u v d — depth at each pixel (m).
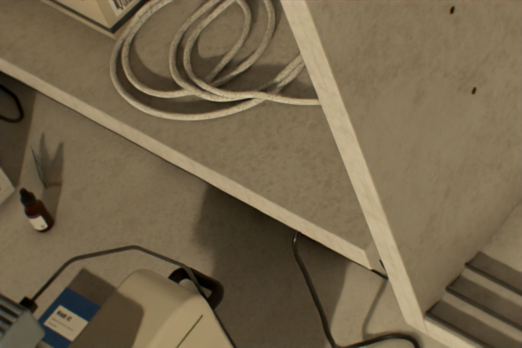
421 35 0.723
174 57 1.082
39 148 2.144
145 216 1.981
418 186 0.775
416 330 1.715
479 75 0.780
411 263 0.800
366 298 1.770
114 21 1.114
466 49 0.760
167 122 1.042
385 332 1.727
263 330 1.786
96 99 1.084
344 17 0.669
